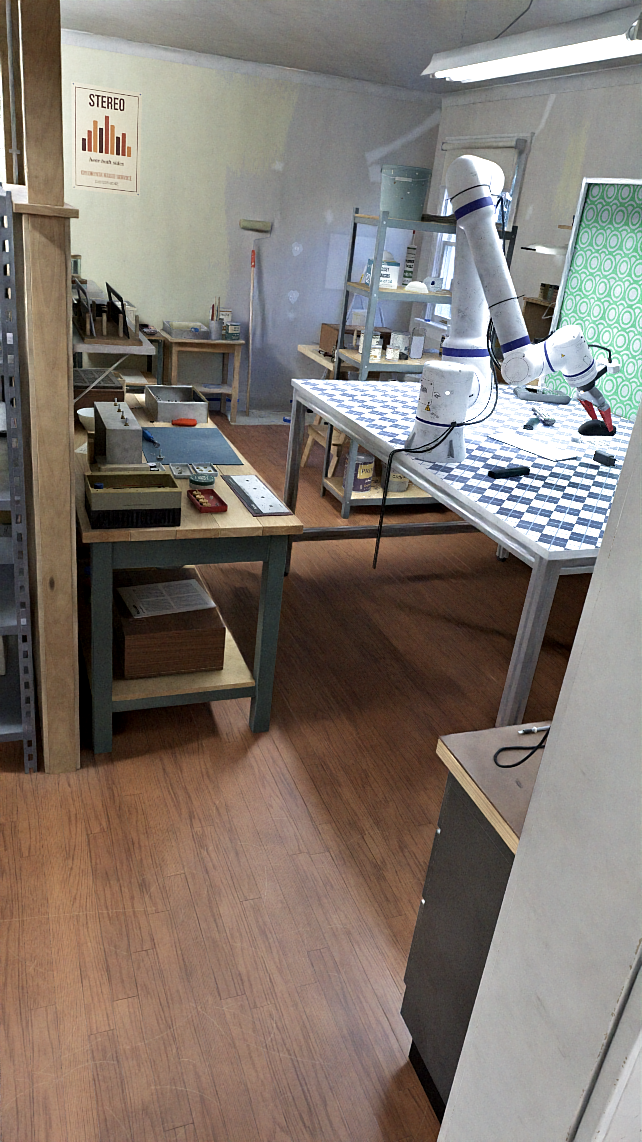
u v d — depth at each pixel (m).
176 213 5.853
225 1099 1.594
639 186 3.310
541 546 1.971
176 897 2.034
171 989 1.800
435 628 3.502
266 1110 1.584
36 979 1.788
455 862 1.450
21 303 2.131
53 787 2.351
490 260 2.365
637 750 0.523
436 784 2.543
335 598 3.666
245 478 2.674
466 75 3.132
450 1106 0.798
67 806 2.286
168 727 2.667
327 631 3.376
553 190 5.015
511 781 1.345
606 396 3.551
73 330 2.102
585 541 2.030
